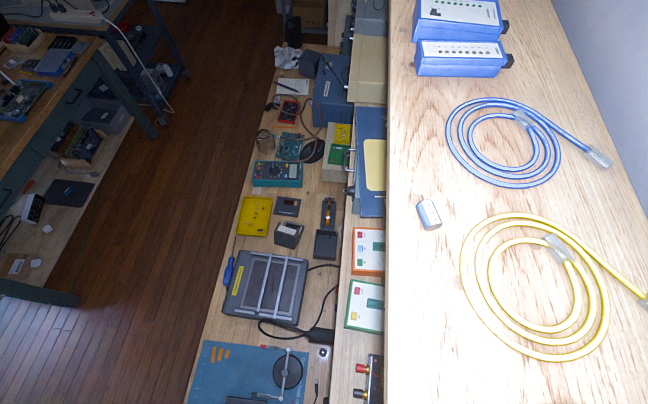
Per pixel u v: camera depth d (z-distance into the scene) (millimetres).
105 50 1812
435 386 214
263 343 891
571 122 335
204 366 859
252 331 906
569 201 287
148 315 1651
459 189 292
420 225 274
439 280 250
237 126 2300
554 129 326
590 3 396
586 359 224
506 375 218
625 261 260
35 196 1654
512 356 224
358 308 529
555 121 336
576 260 254
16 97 1356
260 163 1139
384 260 571
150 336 1602
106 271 1763
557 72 374
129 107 1947
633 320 237
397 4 441
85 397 1470
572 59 386
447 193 290
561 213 281
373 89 760
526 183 290
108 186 2036
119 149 2185
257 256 957
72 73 1470
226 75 2568
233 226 1068
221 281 976
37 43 1547
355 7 919
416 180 297
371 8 857
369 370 477
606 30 367
